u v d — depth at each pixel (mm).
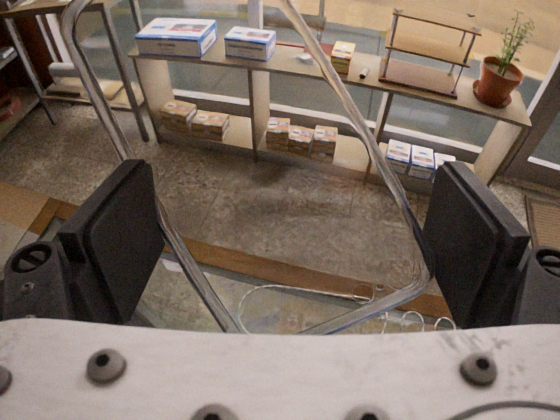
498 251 65
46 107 1778
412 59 2383
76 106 2003
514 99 1201
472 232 74
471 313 75
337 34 2575
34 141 1809
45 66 1844
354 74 1231
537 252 61
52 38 1693
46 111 1802
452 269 84
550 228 1480
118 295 77
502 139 1305
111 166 1680
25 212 387
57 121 1917
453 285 83
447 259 88
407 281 1330
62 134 1840
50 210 390
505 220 66
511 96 1212
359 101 2025
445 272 89
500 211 69
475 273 72
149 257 97
